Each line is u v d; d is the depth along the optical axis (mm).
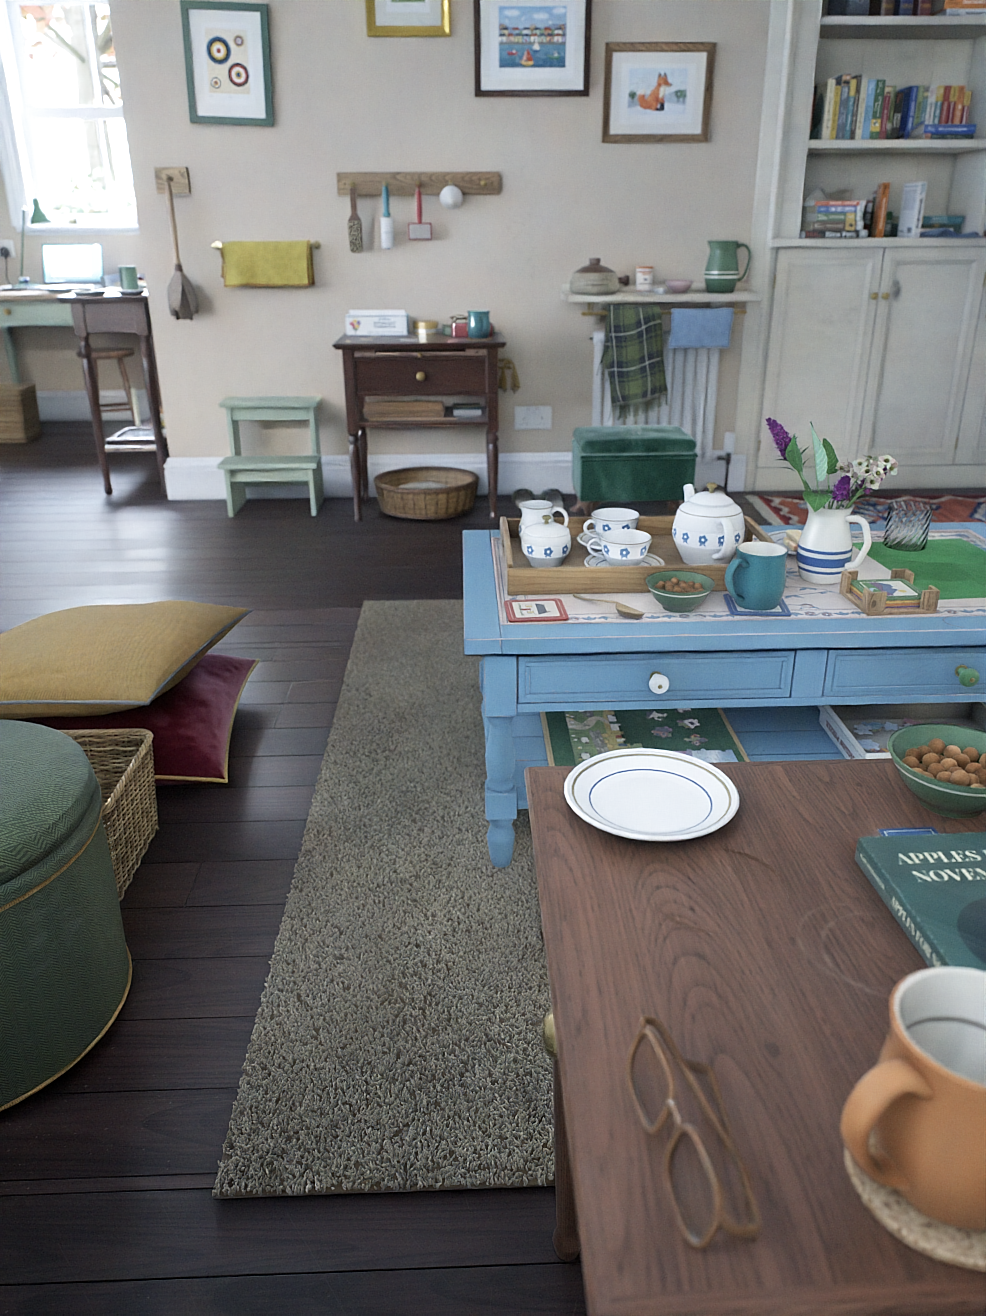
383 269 3854
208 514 3931
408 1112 1235
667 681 1548
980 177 3856
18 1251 1089
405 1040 1348
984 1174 448
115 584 3156
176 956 1532
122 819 1639
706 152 3736
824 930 687
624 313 3706
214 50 3531
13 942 1167
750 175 3772
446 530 3701
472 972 1479
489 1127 1218
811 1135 531
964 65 3919
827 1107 548
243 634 2756
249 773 2048
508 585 1696
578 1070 574
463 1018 1388
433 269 3861
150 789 1789
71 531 3719
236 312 3895
